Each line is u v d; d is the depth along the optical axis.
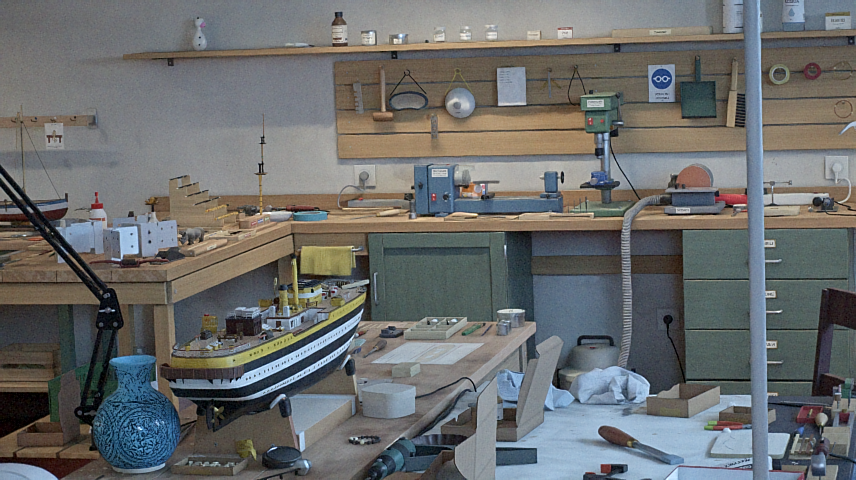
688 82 7.624
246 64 8.087
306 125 8.058
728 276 7.227
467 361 5.007
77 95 8.276
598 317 7.869
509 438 4.168
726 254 7.220
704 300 7.259
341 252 7.516
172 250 6.600
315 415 4.229
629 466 3.915
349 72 7.968
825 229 7.125
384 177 8.007
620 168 7.735
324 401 4.374
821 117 7.552
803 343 7.193
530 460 3.964
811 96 7.551
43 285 6.506
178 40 8.143
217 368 3.788
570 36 7.603
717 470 3.631
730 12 7.451
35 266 6.582
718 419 4.309
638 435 4.186
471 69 7.849
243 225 7.342
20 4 8.287
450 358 5.054
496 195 7.887
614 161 7.779
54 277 6.469
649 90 7.692
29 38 8.296
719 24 7.620
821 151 7.587
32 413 8.500
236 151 8.142
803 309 7.178
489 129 7.861
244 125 8.120
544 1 7.768
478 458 3.595
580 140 7.781
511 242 7.514
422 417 4.359
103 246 7.072
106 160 8.281
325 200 8.056
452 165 7.612
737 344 7.250
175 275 6.444
